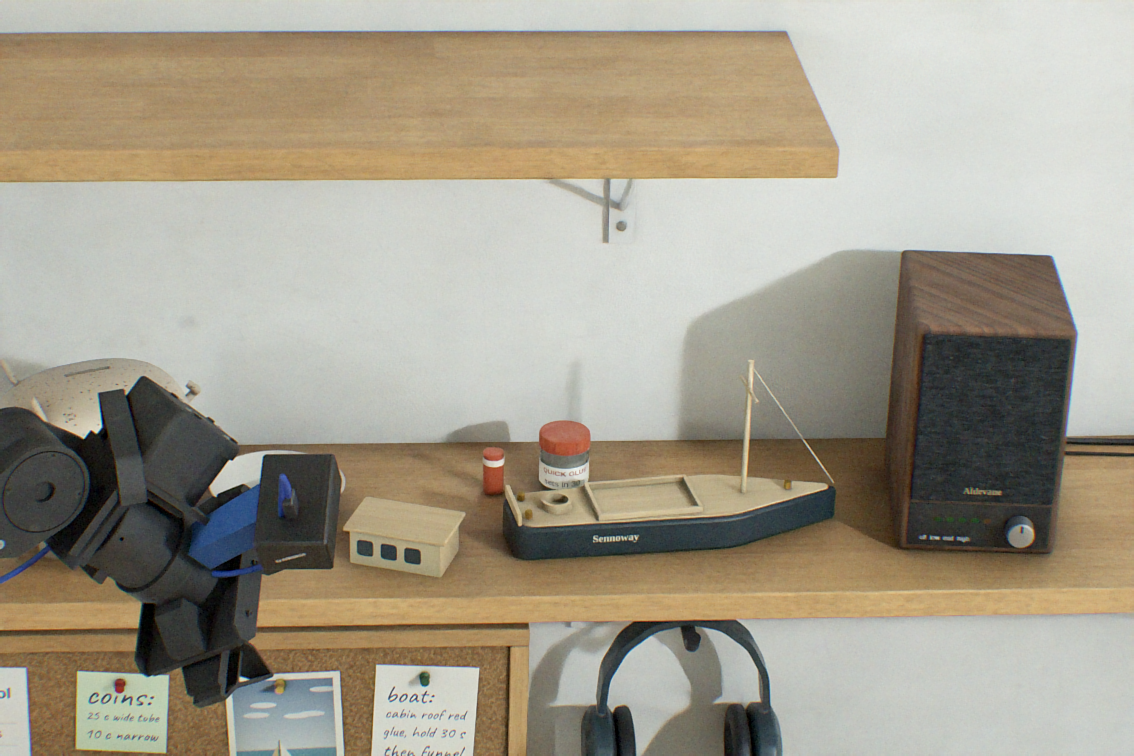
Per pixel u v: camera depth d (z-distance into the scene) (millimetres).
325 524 1688
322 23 2028
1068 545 2050
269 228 2096
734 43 2020
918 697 2317
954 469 1999
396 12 2028
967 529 2023
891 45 2063
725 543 2032
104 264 2100
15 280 2101
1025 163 2112
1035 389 1968
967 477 2001
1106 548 2047
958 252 2076
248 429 2169
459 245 2112
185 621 1750
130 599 1952
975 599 1991
